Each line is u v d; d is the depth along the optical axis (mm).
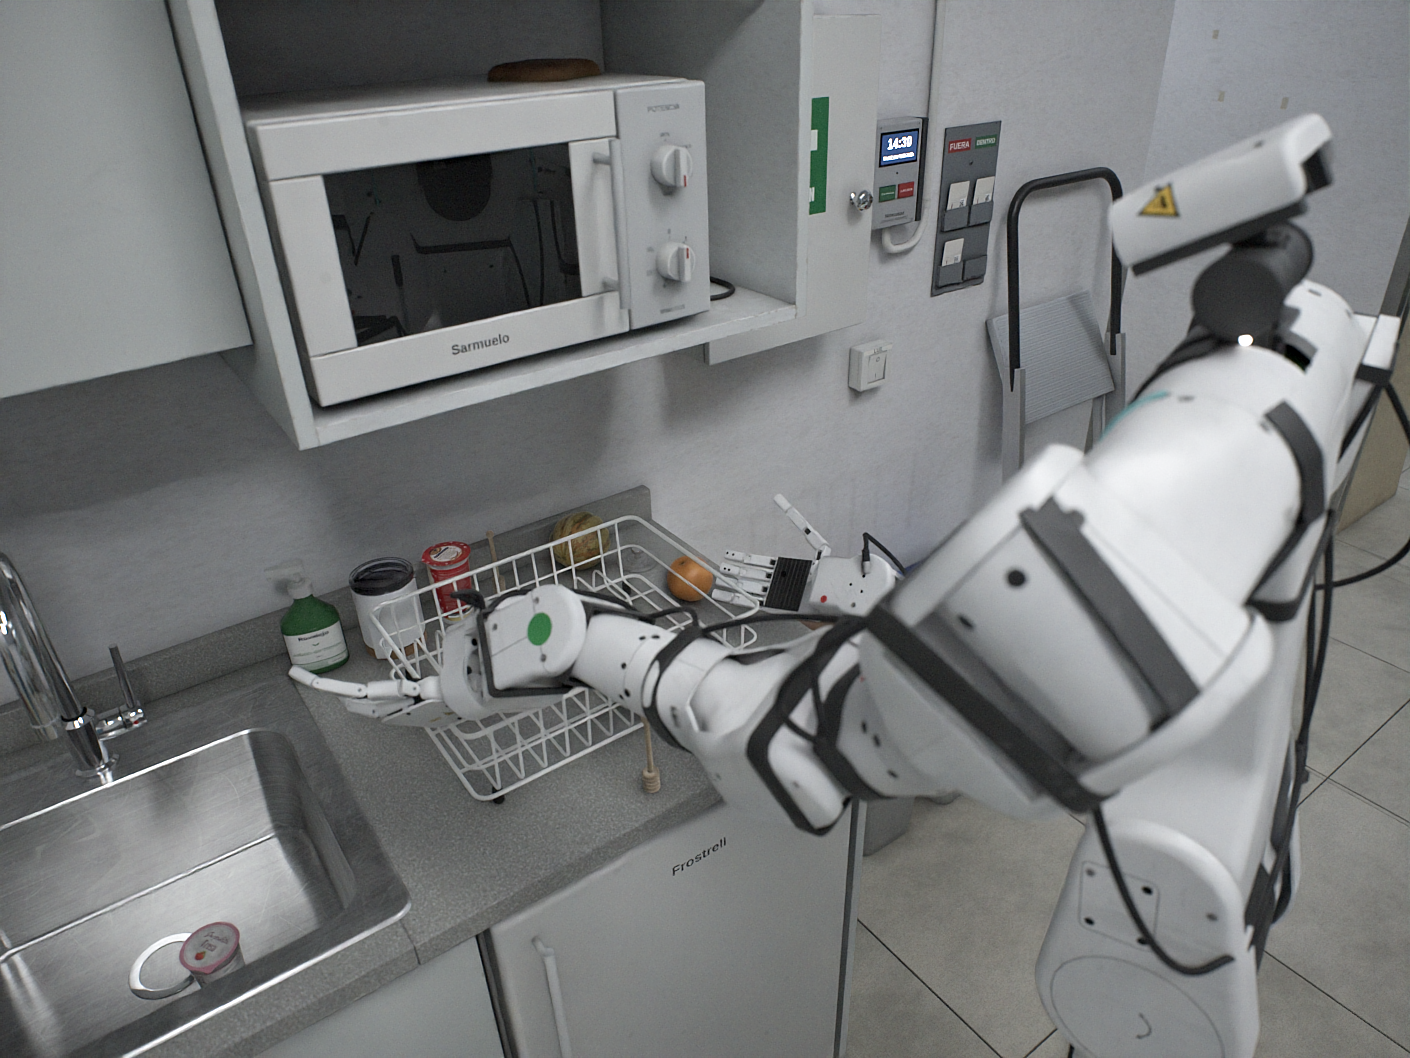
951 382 2074
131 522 1204
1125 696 417
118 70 746
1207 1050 674
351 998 918
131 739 1216
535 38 1263
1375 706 2515
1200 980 653
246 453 1255
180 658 1285
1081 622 419
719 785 729
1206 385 493
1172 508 445
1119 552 423
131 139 769
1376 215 2761
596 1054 1240
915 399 2024
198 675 1309
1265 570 485
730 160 1172
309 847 1274
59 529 1157
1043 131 1930
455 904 983
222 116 732
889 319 1880
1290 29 2789
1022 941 1938
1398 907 1968
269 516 1307
